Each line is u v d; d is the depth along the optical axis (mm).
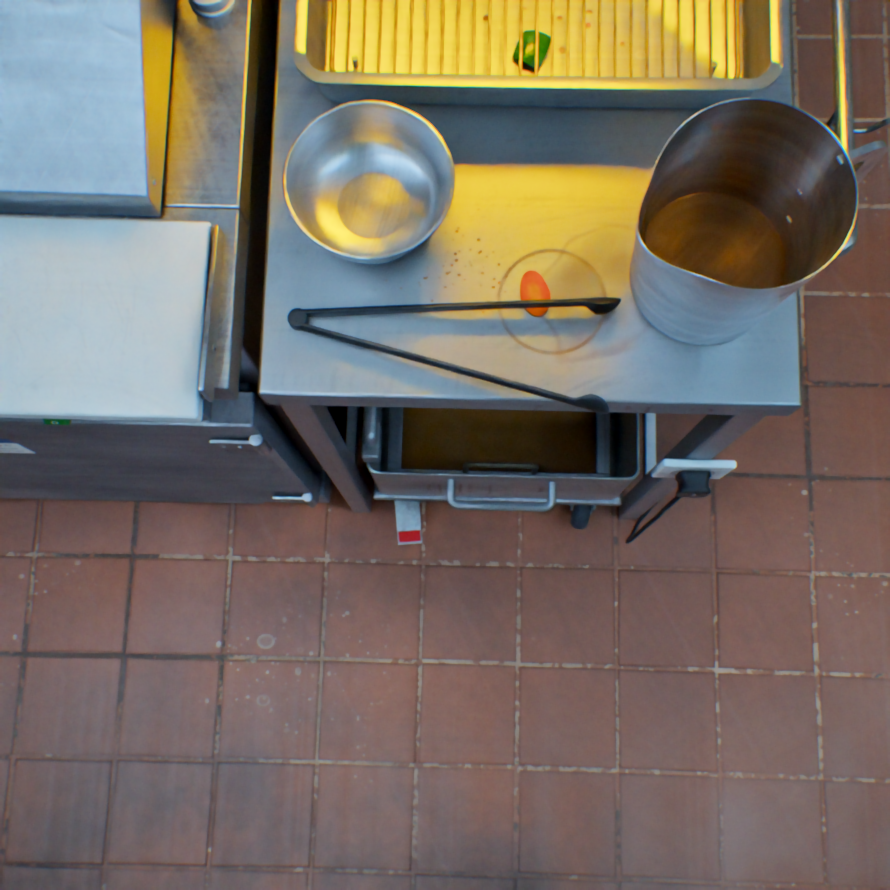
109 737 1810
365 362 992
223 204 1000
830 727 1800
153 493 1603
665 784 1786
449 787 1789
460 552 1860
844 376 1909
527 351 992
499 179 1024
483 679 1819
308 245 1013
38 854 1777
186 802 1789
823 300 1935
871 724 1801
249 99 1035
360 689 1818
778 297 846
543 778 1790
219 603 1847
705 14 1049
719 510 1868
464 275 1006
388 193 1020
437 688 1818
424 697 1815
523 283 997
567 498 1724
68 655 1836
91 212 989
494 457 1737
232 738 1807
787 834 1771
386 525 1869
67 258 972
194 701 1818
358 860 1770
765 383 984
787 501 1870
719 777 1789
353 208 1018
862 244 1954
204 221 997
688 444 1308
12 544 1870
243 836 1778
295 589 1850
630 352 991
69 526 1875
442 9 1029
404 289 1005
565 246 1011
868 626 1830
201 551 1865
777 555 1853
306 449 1516
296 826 1780
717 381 985
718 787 1786
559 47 1044
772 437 1891
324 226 1009
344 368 991
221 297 984
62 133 945
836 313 1931
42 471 1433
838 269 1946
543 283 997
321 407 1184
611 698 1811
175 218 998
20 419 1133
